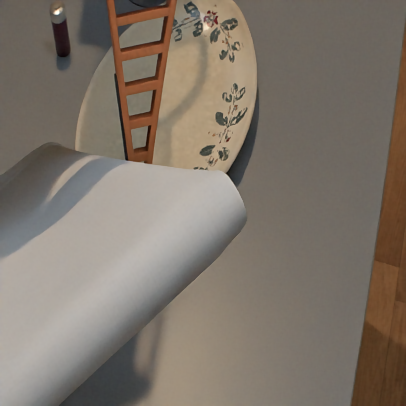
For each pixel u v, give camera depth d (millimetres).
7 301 279
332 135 710
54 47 754
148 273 256
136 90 358
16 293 282
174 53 741
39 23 769
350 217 672
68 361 246
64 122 714
